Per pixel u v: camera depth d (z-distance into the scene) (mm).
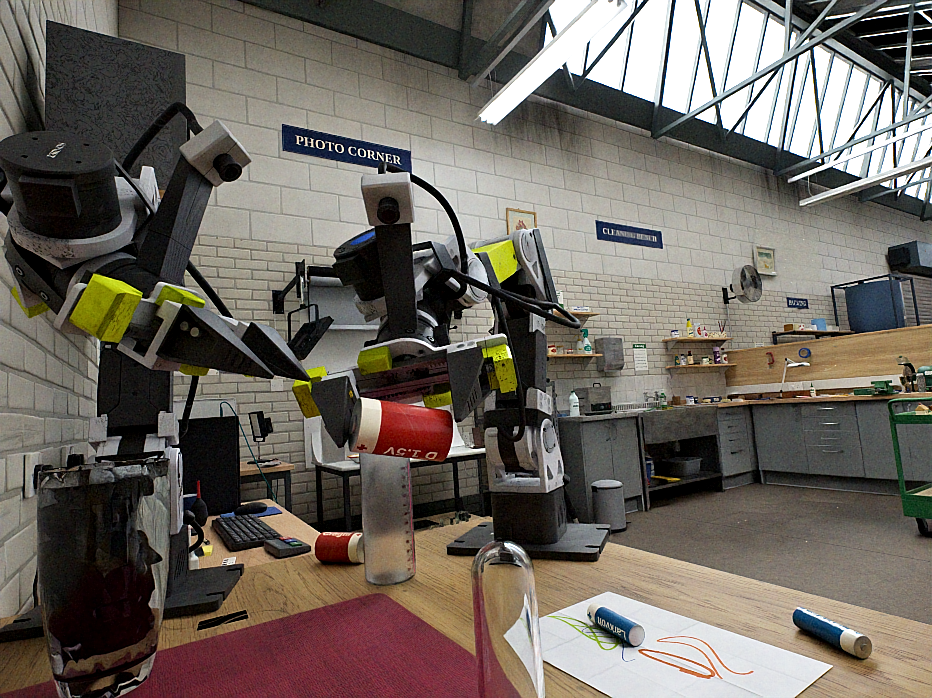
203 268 3590
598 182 5766
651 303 5979
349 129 4287
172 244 357
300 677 345
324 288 3890
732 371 6429
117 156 1106
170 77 1179
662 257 6182
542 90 5359
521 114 5295
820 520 3964
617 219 5854
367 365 379
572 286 5369
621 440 4647
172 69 1183
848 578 2776
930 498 3338
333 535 618
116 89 1120
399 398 396
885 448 4619
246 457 3585
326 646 389
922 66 8133
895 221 9937
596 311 5503
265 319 3760
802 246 7957
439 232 4615
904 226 10136
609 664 337
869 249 9185
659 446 5588
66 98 1071
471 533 672
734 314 6808
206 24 3801
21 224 319
